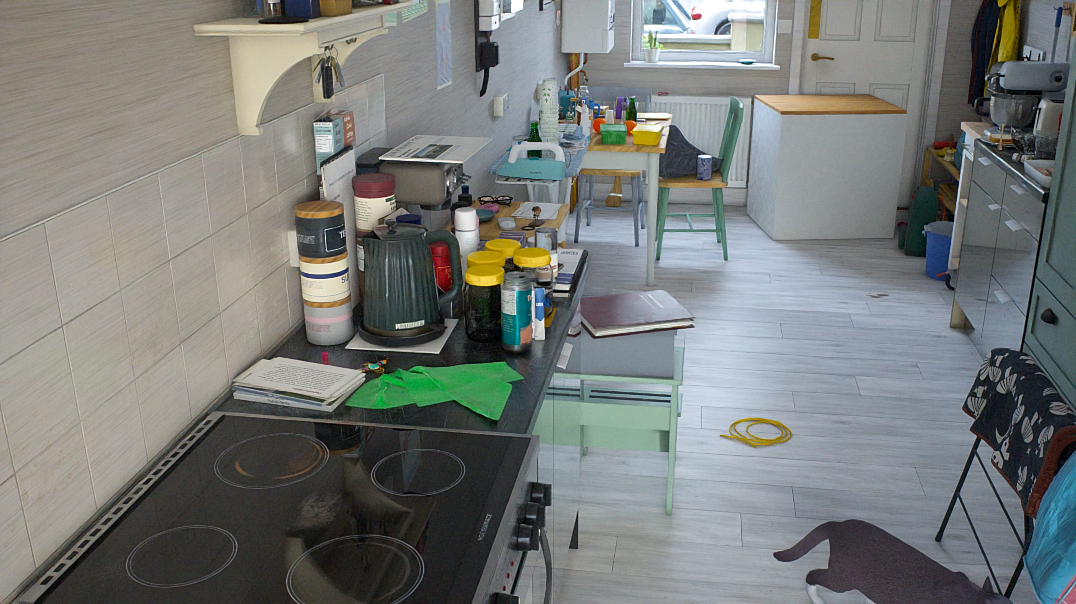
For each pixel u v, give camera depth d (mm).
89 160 1477
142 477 1654
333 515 1514
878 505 3245
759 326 4739
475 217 2403
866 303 5033
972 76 6160
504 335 2126
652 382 3043
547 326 2282
